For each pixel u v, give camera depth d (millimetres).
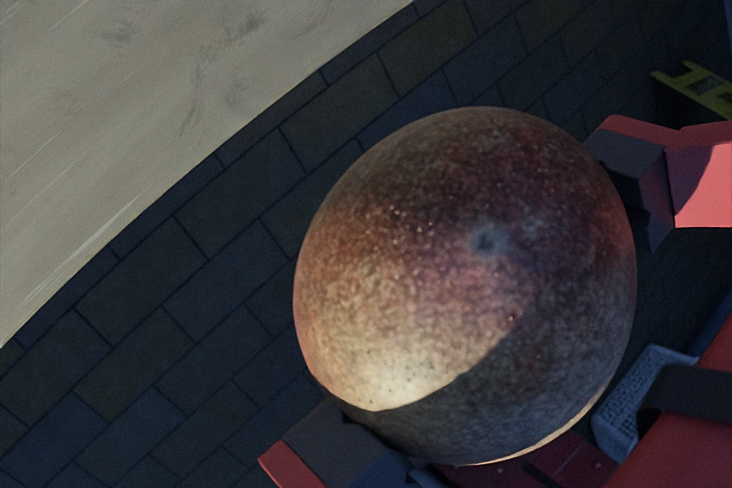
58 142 216
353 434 87
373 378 79
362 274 77
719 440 54
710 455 53
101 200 235
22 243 220
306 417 93
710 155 96
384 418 82
